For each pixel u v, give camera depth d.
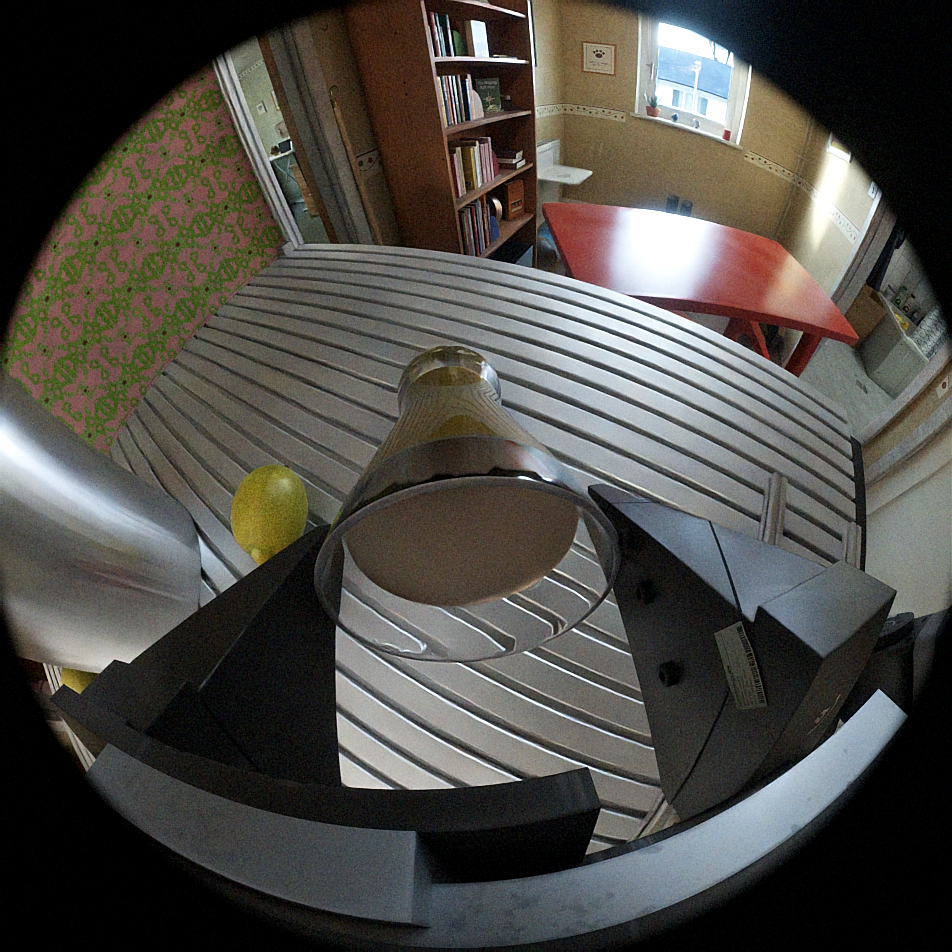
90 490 0.175
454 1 0.298
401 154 0.786
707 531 0.065
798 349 0.850
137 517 0.231
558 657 0.260
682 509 0.293
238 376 0.455
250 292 0.561
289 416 0.385
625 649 0.255
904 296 0.927
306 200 2.702
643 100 1.294
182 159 0.280
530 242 1.644
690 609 0.054
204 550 0.317
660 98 1.161
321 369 0.414
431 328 0.424
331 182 0.774
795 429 0.313
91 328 0.306
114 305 0.333
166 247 0.373
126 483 0.235
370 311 0.458
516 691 0.246
